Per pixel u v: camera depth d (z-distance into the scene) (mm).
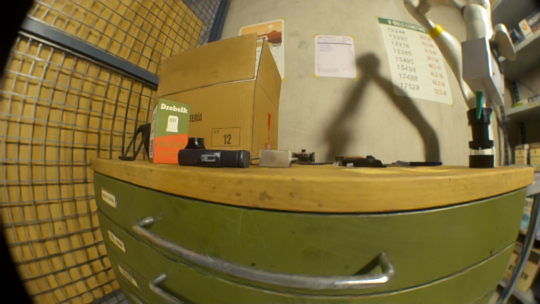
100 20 189
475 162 156
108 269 257
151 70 495
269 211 143
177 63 390
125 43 334
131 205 185
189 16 598
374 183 122
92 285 162
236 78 364
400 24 696
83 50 168
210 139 369
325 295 131
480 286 74
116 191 198
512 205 74
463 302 80
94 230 255
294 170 209
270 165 279
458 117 619
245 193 142
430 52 656
